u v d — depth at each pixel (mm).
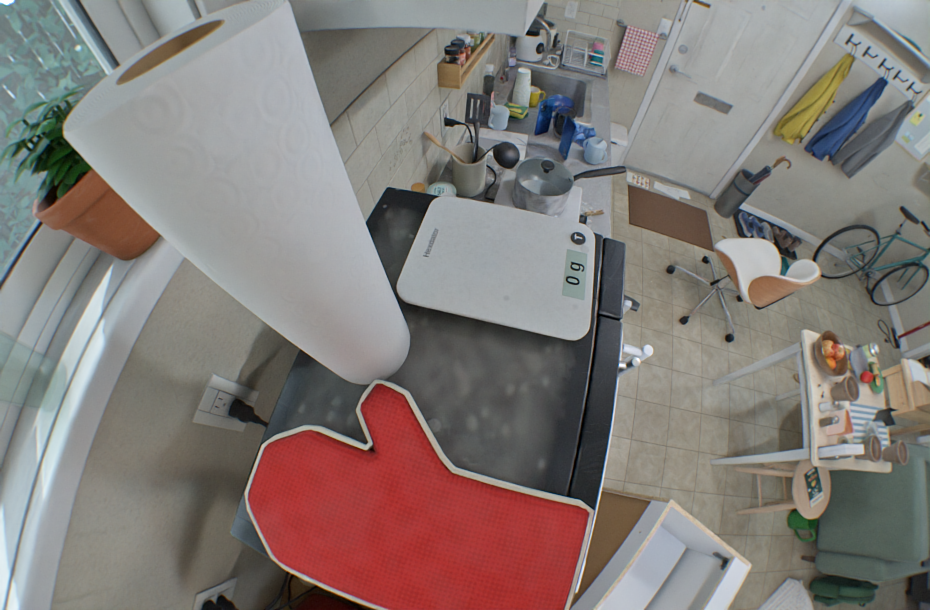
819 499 903
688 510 1331
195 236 88
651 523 782
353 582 197
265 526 212
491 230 353
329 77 406
